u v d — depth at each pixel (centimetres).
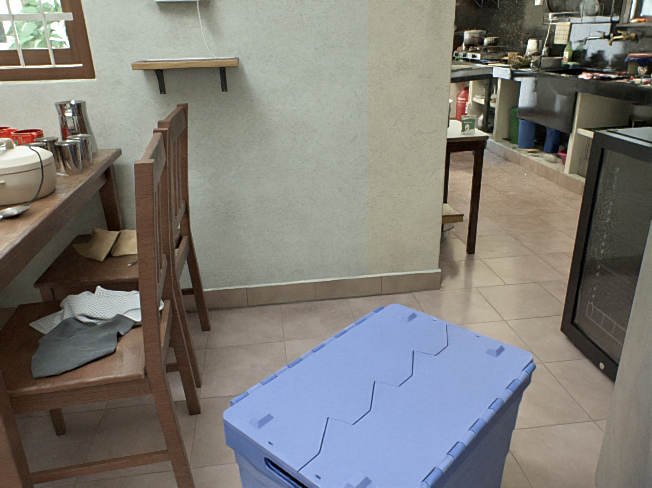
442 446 95.1
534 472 146.3
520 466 148.4
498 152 496.0
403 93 211.7
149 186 104.3
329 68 204.4
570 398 174.4
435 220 234.9
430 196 230.2
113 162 207.4
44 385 115.3
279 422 102.0
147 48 193.6
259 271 233.2
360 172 221.9
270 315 230.2
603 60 427.9
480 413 102.9
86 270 170.6
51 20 191.7
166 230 147.1
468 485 110.3
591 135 361.0
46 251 217.4
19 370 120.6
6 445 110.4
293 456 93.9
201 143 208.9
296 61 201.9
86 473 127.5
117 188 211.4
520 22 553.1
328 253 234.2
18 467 113.6
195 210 218.9
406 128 217.3
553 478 144.2
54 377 117.7
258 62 200.3
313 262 234.9
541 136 508.4
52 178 143.4
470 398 107.0
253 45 197.8
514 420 123.9
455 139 258.3
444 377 113.6
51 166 142.9
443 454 93.3
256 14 194.0
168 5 189.2
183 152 190.7
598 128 372.8
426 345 125.1
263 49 198.8
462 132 264.3
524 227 320.4
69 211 157.4
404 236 235.9
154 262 110.4
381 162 221.4
